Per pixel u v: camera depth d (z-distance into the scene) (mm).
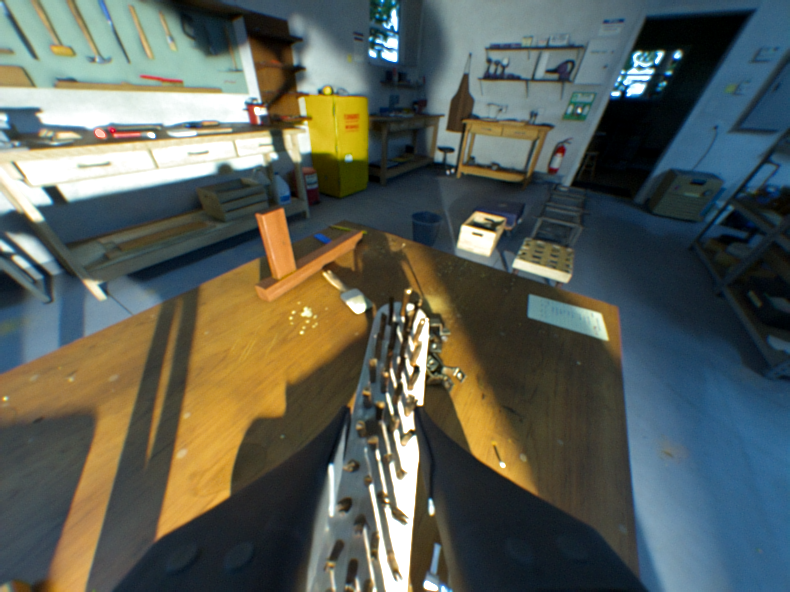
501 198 3959
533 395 496
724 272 2259
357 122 3288
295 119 2911
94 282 1713
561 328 645
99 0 1680
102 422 424
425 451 84
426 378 484
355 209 3328
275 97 2823
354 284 751
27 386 466
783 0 2726
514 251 2614
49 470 370
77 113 1807
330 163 3359
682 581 853
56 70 1669
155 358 524
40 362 505
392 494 109
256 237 2601
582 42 3563
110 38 1796
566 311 697
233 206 2343
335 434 91
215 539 50
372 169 4179
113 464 379
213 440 409
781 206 2206
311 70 3070
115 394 461
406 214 3272
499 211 2812
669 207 3507
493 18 3906
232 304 660
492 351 577
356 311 643
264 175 2769
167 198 2382
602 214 3589
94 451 391
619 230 3164
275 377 502
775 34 2834
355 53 3488
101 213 2073
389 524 103
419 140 5347
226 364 520
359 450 117
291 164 3296
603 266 2454
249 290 708
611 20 3347
